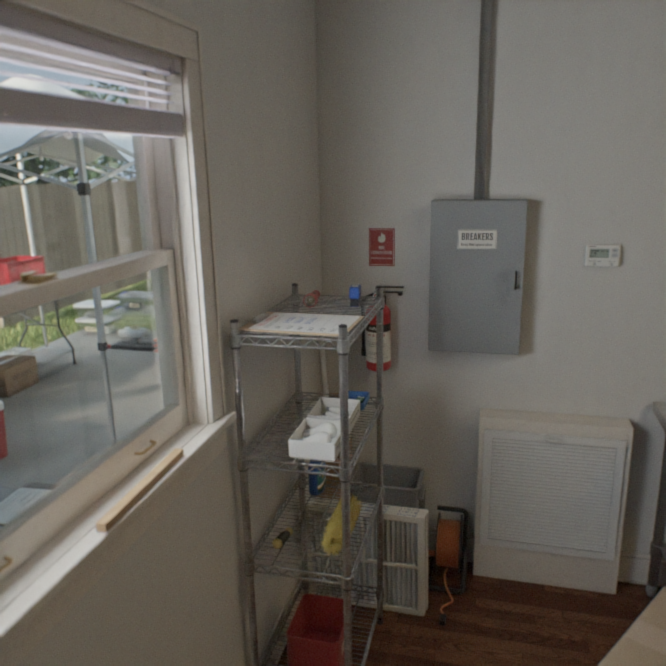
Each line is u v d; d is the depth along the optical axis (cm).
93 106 118.1
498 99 243.8
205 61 161.3
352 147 262.3
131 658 139.4
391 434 290.8
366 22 248.6
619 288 250.1
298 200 242.1
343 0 248.7
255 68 194.1
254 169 197.0
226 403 184.0
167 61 143.2
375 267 272.7
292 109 230.3
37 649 109.4
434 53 245.3
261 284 207.4
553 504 267.5
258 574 217.1
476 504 277.1
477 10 237.8
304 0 238.3
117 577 132.6
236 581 197.7
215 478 178.8
